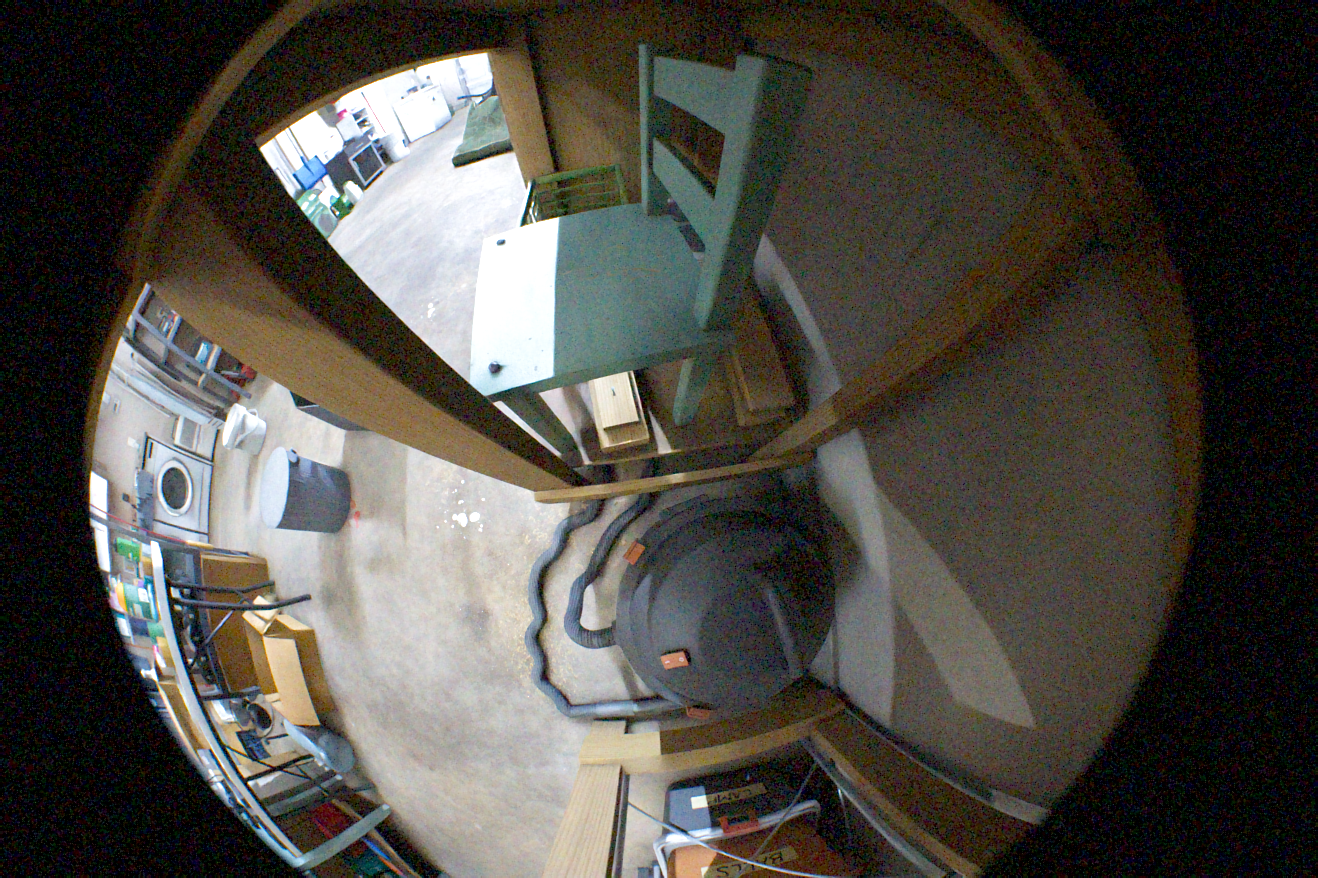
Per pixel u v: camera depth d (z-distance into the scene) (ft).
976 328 0.457
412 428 0.623
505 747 1.584
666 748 1.269
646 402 1.920
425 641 1.920
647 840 1.110
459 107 10.518
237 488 2.270
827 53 0.510
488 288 1.033
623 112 1.601
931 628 0.817
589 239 1.111
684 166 0.679
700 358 1.100
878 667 1.122
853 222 1.093
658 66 0.479
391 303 3.275
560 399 1.936
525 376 0.891
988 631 0.488
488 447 0.852
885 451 1.253
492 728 1.656
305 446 2.556
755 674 0.790
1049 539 0.323
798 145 1.201
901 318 1.002
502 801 1.268
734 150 0.398
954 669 0.587
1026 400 0.454
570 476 1.723
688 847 0.664
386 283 3.462
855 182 0.950
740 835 0.704
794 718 1.291
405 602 2.034
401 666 1.792
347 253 4.106
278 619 1.459
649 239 1.103
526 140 1.627
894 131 0.559
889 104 0.475
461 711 1.692
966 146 0.296
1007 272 0.290
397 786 1.036
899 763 0.508
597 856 0.381
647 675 0.999
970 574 0.671
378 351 0.370
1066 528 0.256
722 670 0.803
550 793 1.388
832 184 1.111
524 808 1.257
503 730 1.658
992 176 0.275
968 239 0.520
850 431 1.538
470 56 6.814
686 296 0.989
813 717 1.237
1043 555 0.335
